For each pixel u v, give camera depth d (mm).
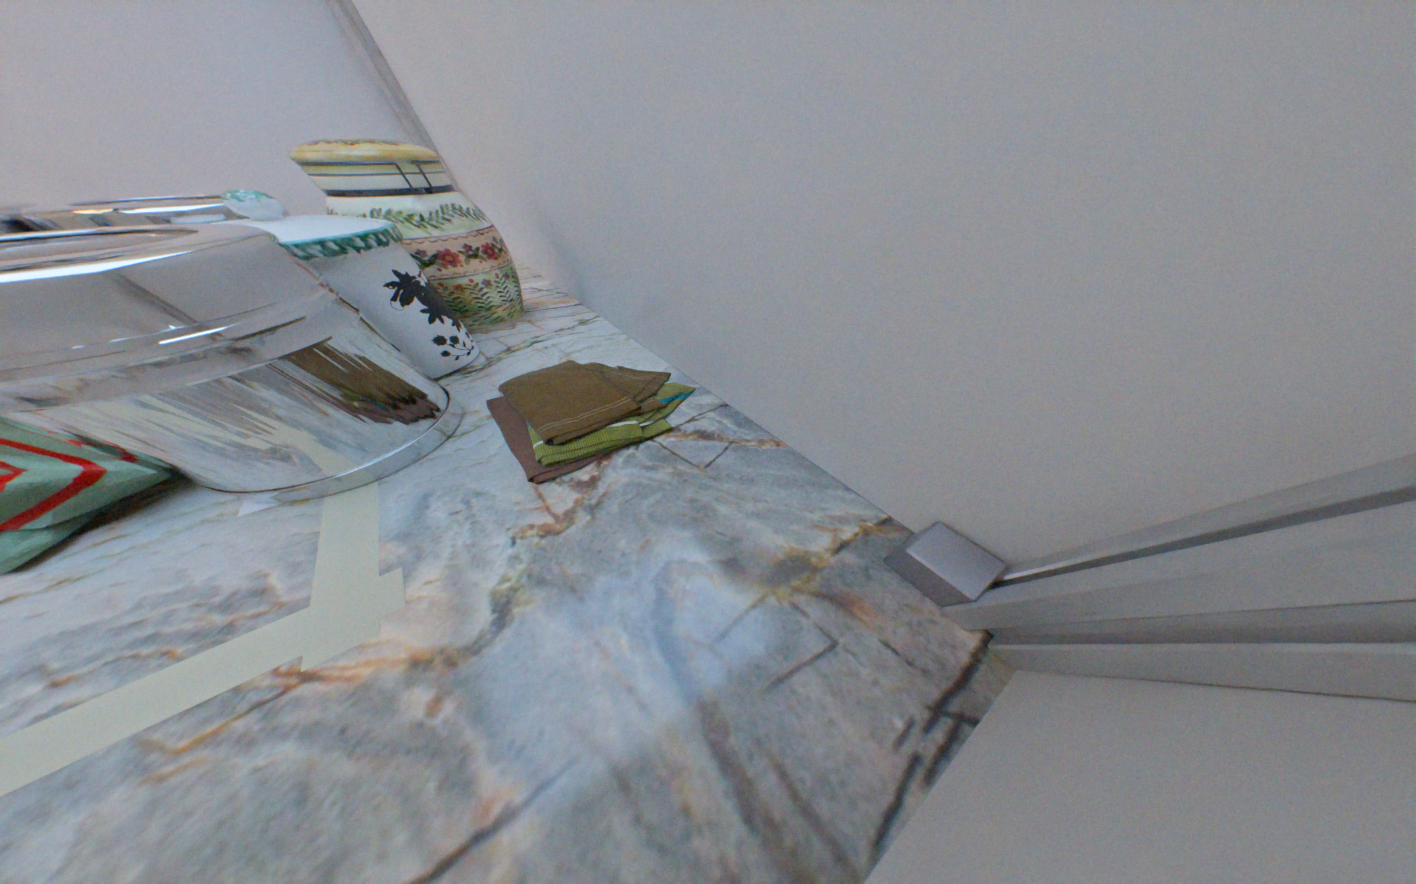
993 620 156
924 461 183
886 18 100
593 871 119
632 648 173
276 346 188
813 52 119
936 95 101
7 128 593
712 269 235
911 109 107
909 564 187
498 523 233
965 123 100
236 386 181
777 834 126
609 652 172
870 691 159
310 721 152
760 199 171
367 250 284
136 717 153
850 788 135
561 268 551
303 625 182
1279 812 69
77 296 136
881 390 179
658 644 175
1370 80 58
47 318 134
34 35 554
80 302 137
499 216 707
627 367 402
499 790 135
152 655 172
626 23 175
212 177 734
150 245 156
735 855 122
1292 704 83
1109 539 130
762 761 141
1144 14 70
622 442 281
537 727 150
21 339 134
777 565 208
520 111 336
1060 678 141
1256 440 90
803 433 262
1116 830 84
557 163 337
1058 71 82
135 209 290
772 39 127
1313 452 84
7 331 131
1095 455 121
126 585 201
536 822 128
